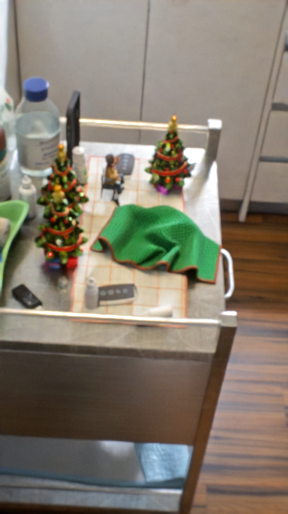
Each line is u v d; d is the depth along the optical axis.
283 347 2.180
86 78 2.147
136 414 1.249
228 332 1.071
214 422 1.991
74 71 2.131
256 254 2.441
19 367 1.158
